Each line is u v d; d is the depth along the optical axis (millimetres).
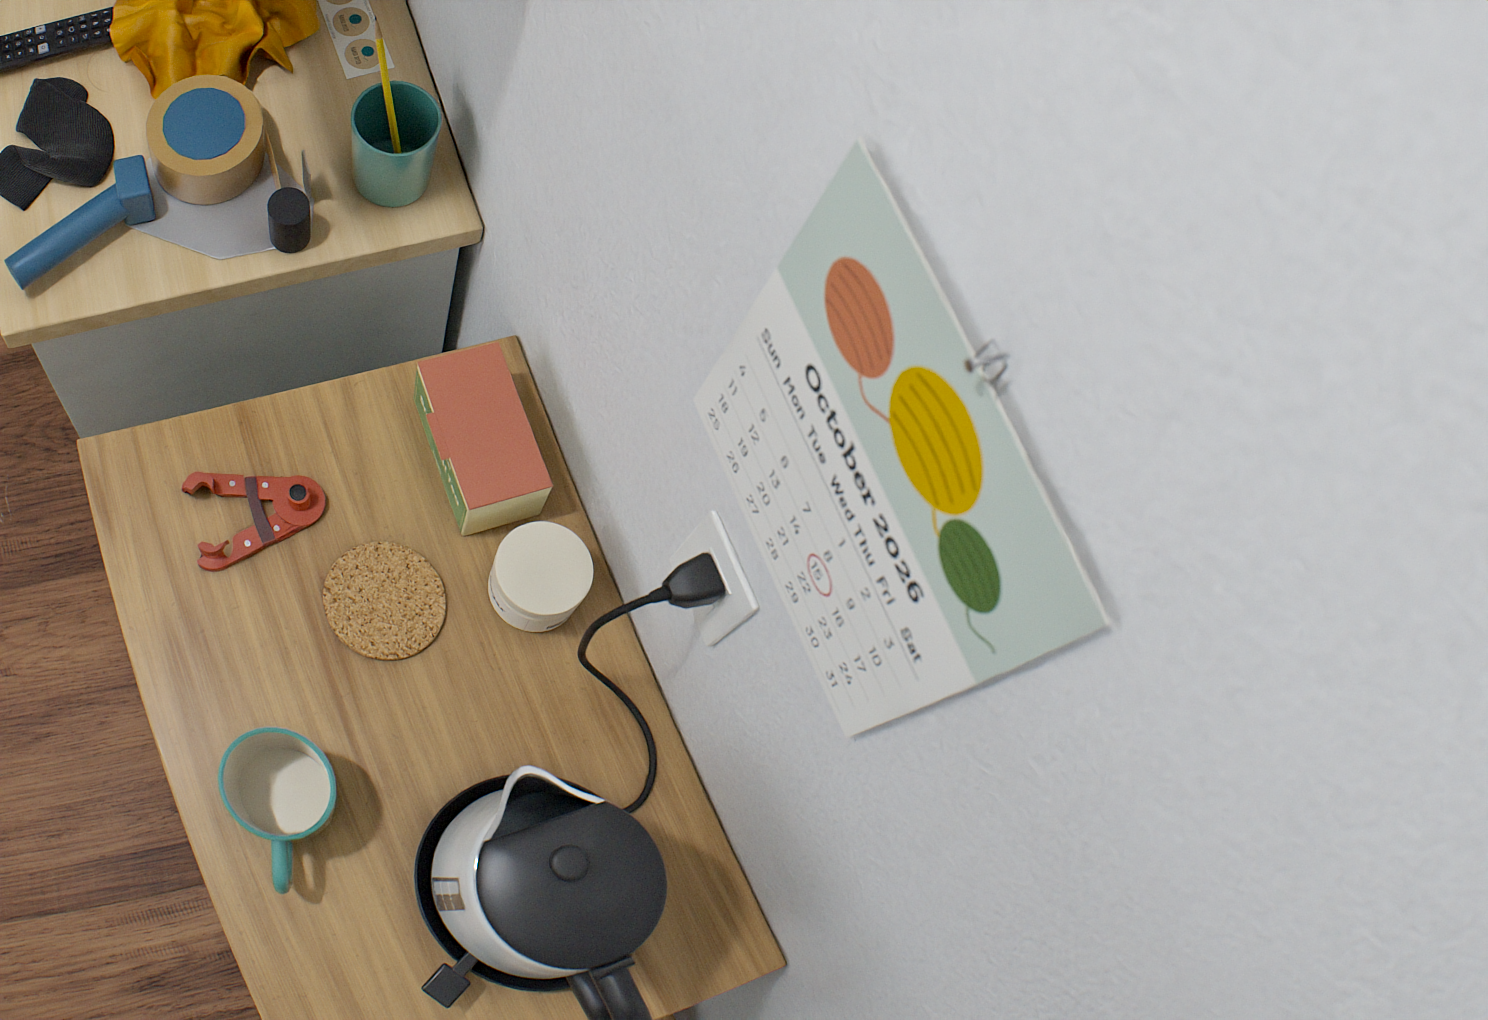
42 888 1311
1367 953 321
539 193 943
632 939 639
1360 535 319
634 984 637
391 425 1002
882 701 591
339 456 972
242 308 1067
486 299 1167
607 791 885
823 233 551
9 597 1532
